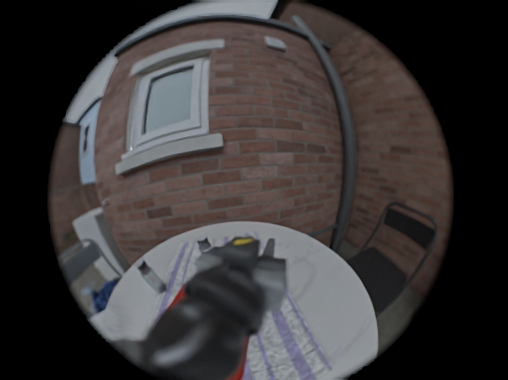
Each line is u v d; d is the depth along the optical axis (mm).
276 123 529
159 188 481
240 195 599
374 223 631
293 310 121
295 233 361
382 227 533
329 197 763
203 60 330
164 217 529
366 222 733
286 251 284
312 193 711
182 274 209
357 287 111
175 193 512
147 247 541
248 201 616
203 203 563
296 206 706
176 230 565
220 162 529
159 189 482
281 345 61
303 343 55
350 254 798
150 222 509
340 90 429
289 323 98
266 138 541
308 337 63
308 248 278
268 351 54
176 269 222
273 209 668
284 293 51
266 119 511
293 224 739
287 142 572
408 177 250
